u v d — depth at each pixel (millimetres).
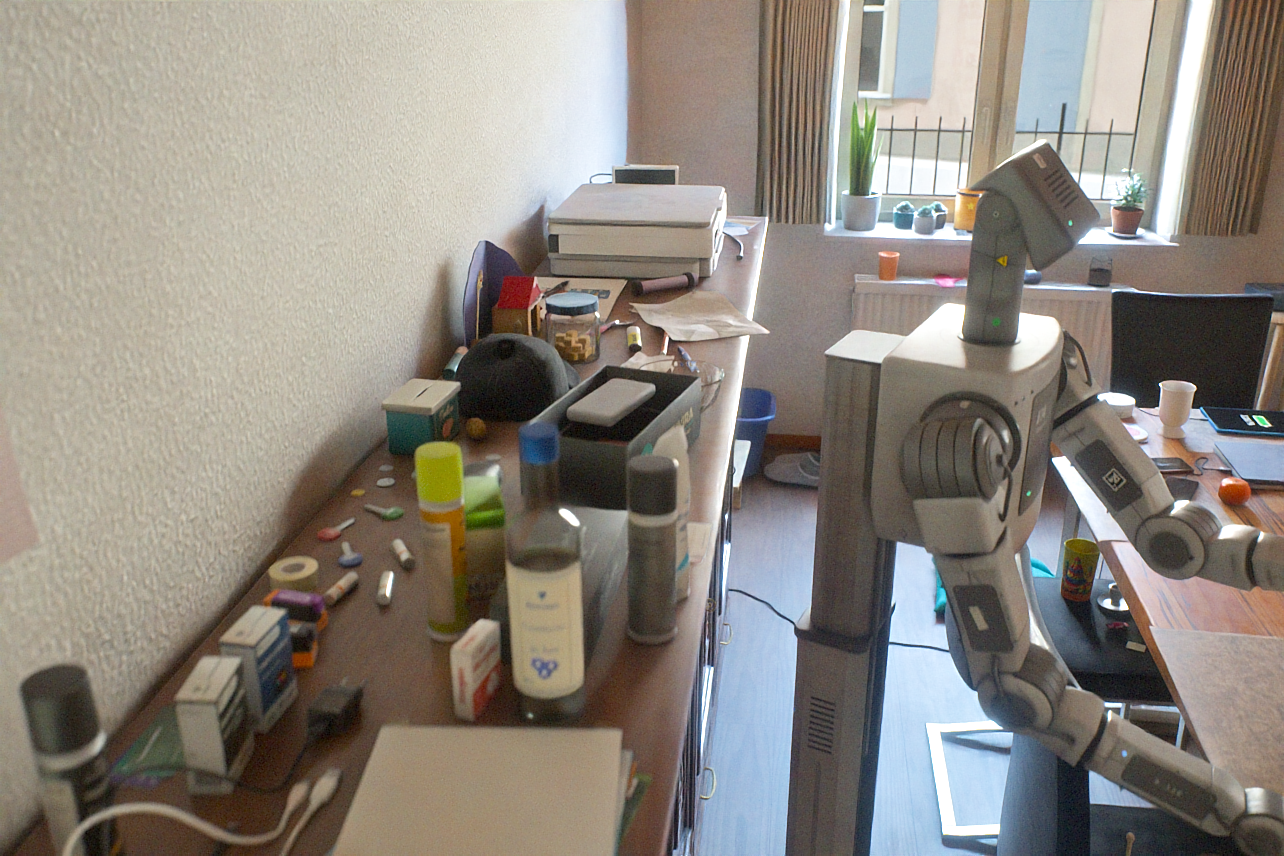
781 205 4329
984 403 1412
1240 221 4120
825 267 4480
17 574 919
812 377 4647
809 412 4703
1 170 877
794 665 3286
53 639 969
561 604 994
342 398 1571
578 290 2403
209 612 1233
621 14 3771
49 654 964
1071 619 2624
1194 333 3313
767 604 3598
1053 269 4366
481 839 892
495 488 1273
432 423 1596
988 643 1433
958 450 1319
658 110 4351
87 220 987
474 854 877
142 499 1093
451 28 1972
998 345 1495
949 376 1423
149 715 1063
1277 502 2514
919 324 4368
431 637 1185
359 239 1604
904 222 4476
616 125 3782
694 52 4258
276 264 1351
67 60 949
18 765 932
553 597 988
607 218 2468
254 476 1321
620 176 2895
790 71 4141
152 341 1096
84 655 1013
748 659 3314
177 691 1098
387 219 1709
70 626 991
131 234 1053
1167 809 1427
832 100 4170
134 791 965
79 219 975
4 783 916
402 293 1791
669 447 1192
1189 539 1597
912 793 2780
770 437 4752
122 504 1060
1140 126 4363
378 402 1710
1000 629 1414
